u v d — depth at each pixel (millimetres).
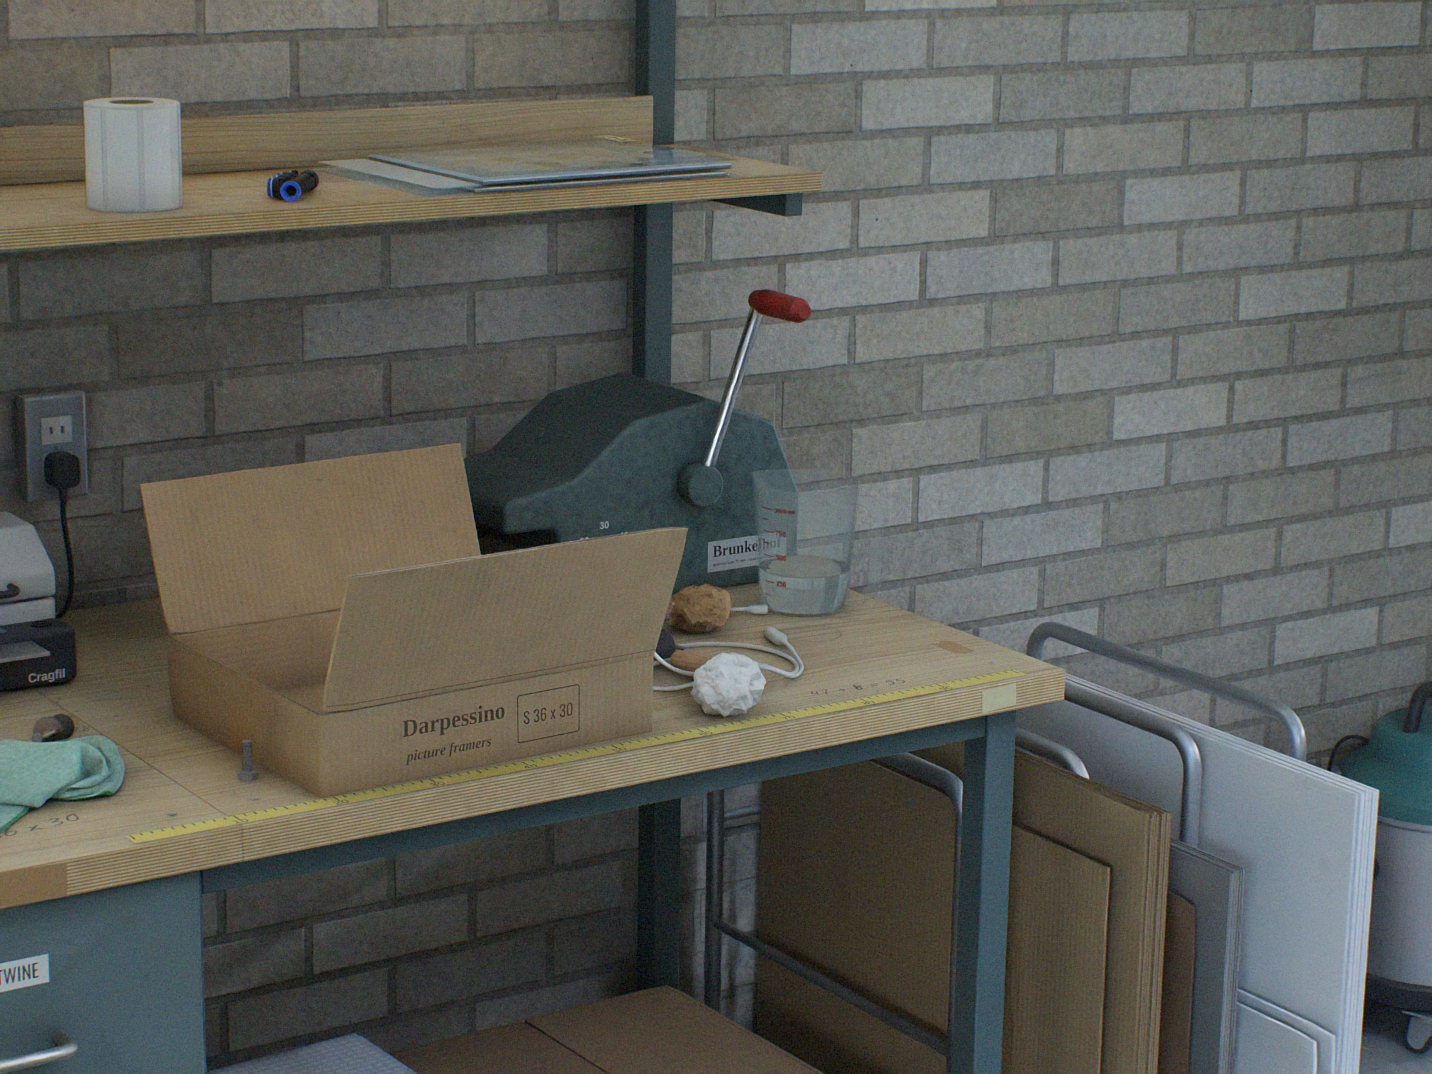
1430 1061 4397
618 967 3908
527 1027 3603
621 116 3577
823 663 3204
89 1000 2657
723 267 3773
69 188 3161
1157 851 3352
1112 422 4194
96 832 2655
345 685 2729
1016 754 3532
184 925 2695
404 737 2793
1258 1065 3646
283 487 3068
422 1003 3748
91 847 2618
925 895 3623
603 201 3246
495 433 3637
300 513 3075
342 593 3088
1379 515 4535
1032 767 3486
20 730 2935
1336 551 4499
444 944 3749
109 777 2779
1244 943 3737
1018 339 4067
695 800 3922
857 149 3851
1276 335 4336
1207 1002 3569
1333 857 3589
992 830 3241
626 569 2849
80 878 2601
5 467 3296
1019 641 4181
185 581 2993
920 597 4064
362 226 3479
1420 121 4410
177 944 2695
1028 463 4123
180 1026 2714
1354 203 4369
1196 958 3576
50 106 3240
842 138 3834
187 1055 2724
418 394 3566
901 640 3296
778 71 3758
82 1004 2654
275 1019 3634
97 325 3322
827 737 3034
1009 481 4110
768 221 3797
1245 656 4437
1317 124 4295
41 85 3229
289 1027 3647
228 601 3016
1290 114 4262
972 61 3926
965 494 4071
